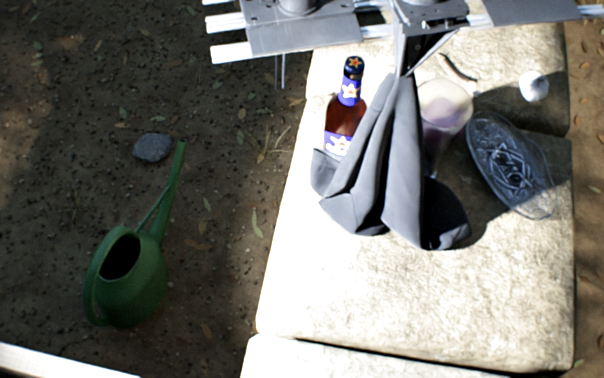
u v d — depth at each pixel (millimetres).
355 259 945
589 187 1871
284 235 958
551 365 884
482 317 907
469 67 1131
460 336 892
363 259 945
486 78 1121
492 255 955
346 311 905
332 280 927
